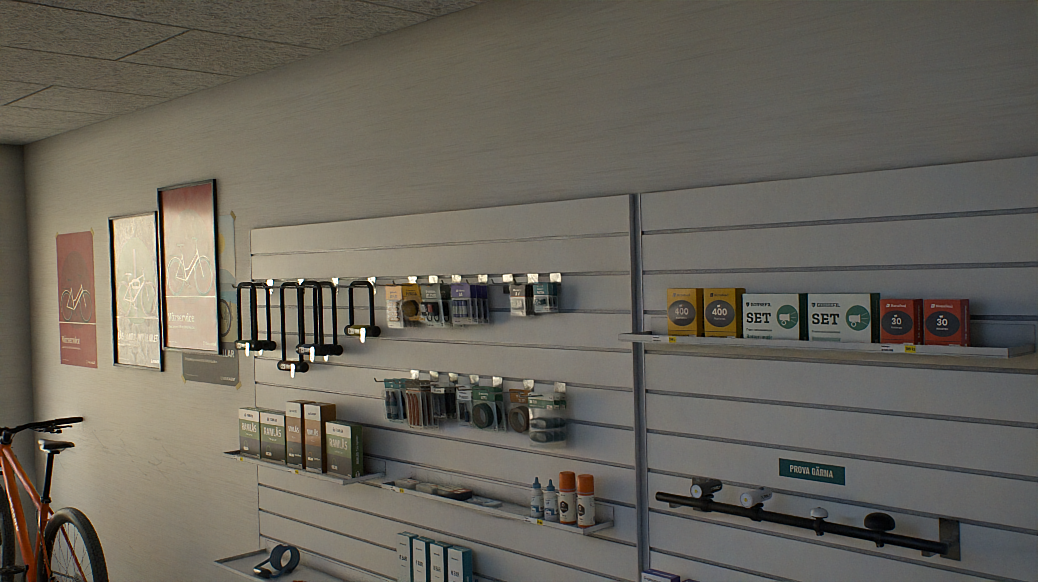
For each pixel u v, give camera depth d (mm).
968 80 1962
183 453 4457
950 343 1896
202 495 4340
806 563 2229
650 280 2515
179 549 4516
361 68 3400
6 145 5711
